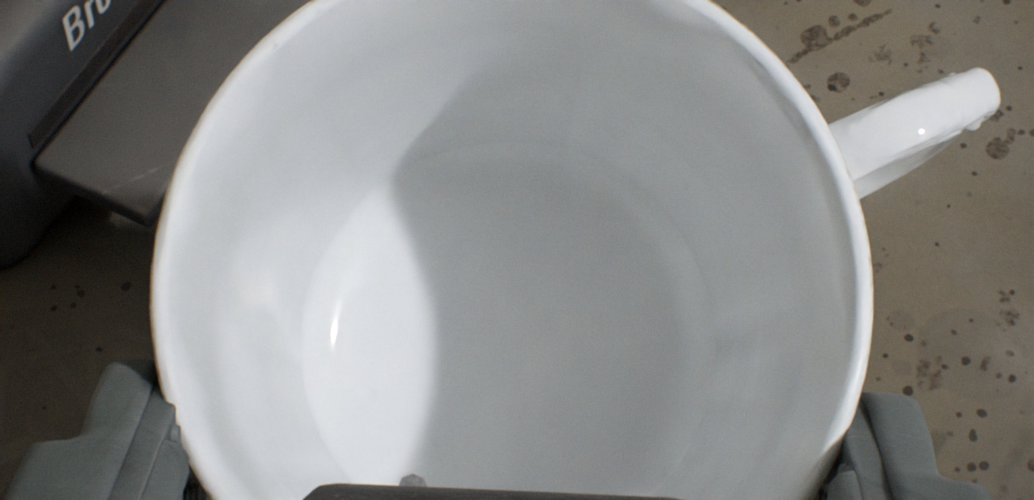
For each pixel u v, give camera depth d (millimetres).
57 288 440
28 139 416
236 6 443
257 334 281
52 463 221
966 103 254
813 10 489
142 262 445
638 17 252
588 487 318
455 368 320
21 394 426
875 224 456
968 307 445
